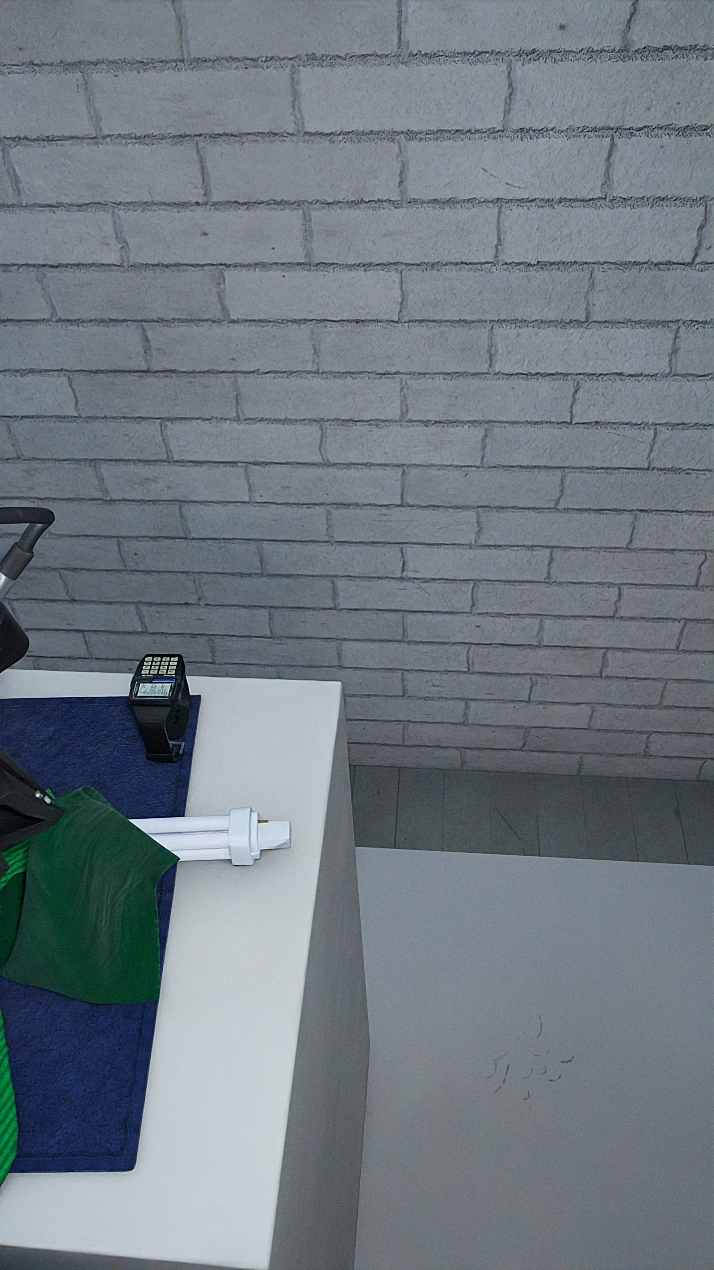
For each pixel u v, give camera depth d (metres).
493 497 1.257
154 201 1.009
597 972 1.432
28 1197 0.519
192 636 1.510
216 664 1.556
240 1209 0.511
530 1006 1.400
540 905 1.514
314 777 0.712
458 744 1.656
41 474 1.295
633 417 1.150
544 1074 1.331
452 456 1.215
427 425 1.184
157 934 0.621
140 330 1.122
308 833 0.677
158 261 1.058
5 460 1.283
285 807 0.694
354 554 1.352
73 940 0.563
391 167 0.963
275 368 1.144
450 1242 1.192
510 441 1.190
